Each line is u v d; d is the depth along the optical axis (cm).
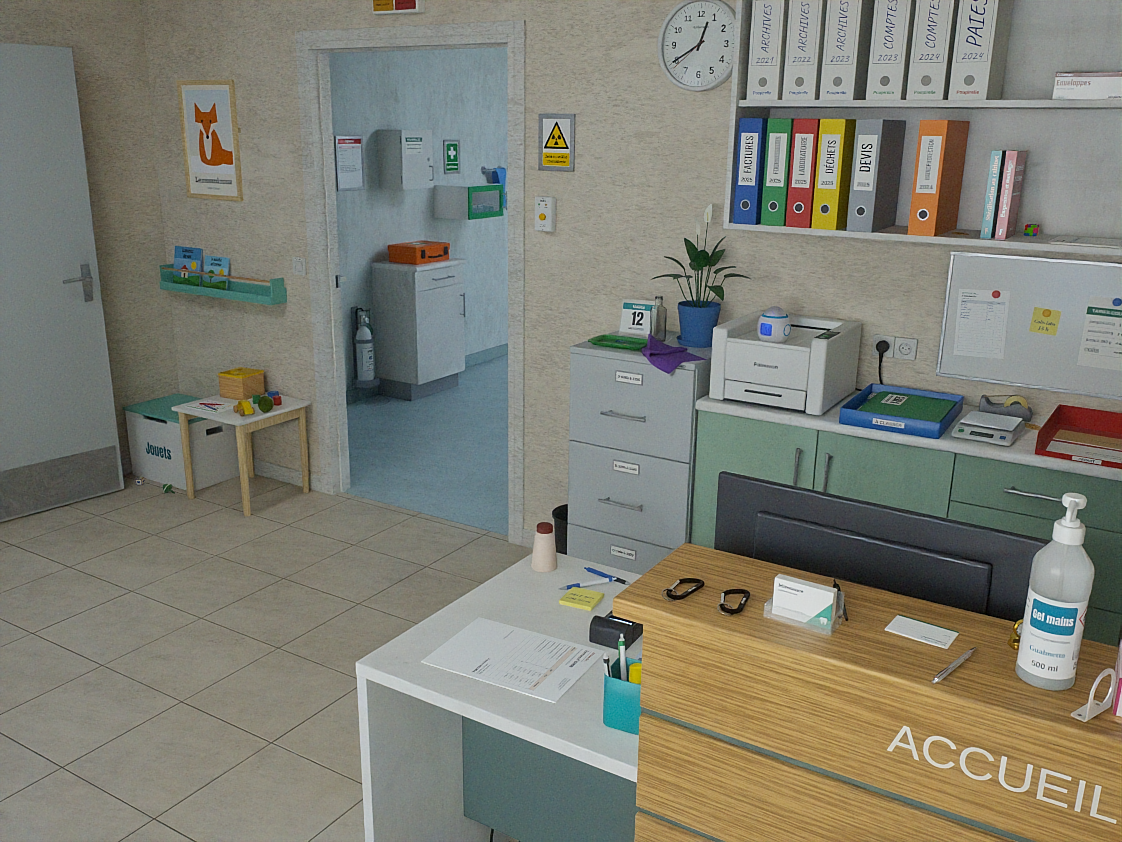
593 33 359.8
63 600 378.4
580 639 204.6
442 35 392.4
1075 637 122.4
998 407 307.3
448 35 390.9
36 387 449.1
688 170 353.1
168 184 500.0
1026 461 273.7
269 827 258.5
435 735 218.2
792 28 296.1
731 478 173.1
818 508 165.3
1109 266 290.5
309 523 454.1
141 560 413.6
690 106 347.1
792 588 140.2
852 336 320.7
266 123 454.9
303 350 477.2
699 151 349.3
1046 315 301.0
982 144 300.0
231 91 459.2
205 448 492.2
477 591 224.9
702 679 151.3
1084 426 297.3
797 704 143.7
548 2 366.2
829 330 329.7
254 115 457.6
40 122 428.9
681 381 323.5
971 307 313.2
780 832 150.5
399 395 659.2
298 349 478.9
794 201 304.4
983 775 131.5
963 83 275.9
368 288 646.0
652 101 354.0
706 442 326.5
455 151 697.1
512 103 383.0
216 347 510.2
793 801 147.9
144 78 487.5
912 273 321.2
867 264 328.0
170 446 490.5
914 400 313.6
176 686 322.2
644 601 146.5
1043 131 290.7
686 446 328.2
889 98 286.1
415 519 460.4
